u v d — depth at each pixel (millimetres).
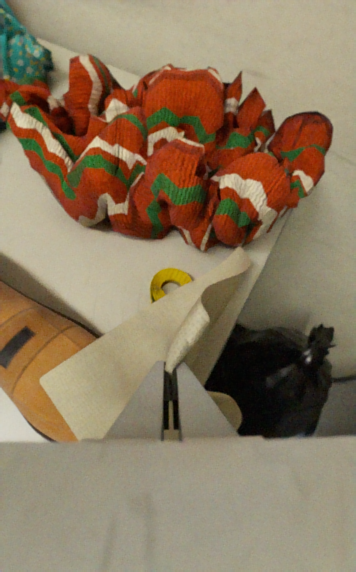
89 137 288
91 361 229
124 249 318
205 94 267
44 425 215
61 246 315
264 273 756
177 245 324
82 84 298
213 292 163
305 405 616
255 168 213
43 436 231
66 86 432
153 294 281
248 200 218
